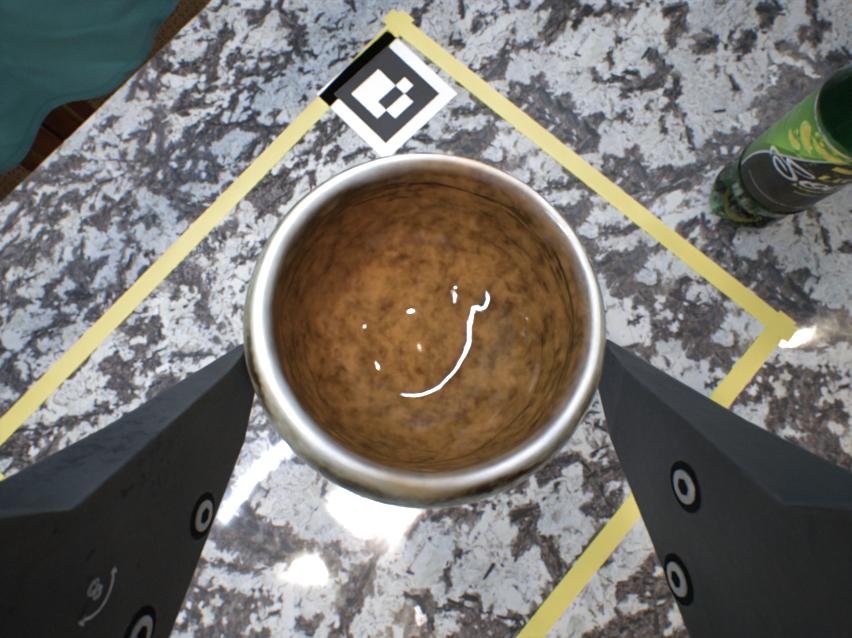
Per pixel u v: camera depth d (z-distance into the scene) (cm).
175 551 9.6
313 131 49.7
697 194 48.1
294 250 11.8
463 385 14.4
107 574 7.9
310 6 51.7
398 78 50.4
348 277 14.4
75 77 47.6
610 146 49.0
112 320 47.1
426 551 43.6
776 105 49.4
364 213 13.3
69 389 46.2
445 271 15.0
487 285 14.8
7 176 74.7
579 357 11.3
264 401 10.8
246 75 50.7
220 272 47.6
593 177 48.5
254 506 44.4
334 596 43.2
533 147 49.1
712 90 49.7
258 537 44.0
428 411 14.1
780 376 45.4
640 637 42.3
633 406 10.8
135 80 50.8
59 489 7.5
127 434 8.8
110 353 46.6
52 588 6.9
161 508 9.1
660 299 46.6
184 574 9.9
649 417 10.2
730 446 8.4
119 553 8.1
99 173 49.3
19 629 6.5
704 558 8.9
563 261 12.1
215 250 48.0
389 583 43.3
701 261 47.1
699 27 50.8
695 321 46.3
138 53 50.0
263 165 49.2
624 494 44.1
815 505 6.8
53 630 7.0
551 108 49.7
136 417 9.3
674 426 9.4
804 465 7.9
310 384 13.0
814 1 51.0
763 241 47.3
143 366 46.4
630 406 10.9
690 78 49.9
